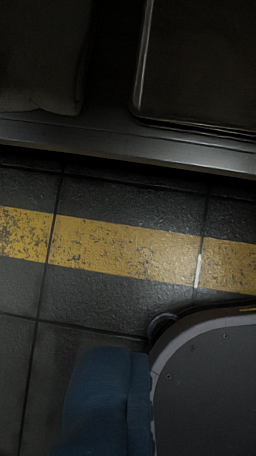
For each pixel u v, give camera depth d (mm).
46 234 810
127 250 802
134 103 542
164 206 811
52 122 611
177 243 801
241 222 802
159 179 818
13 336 786
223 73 563
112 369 67
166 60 567
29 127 611
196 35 573
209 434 508
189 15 579
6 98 589
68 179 824
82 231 809
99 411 58
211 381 517
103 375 65
